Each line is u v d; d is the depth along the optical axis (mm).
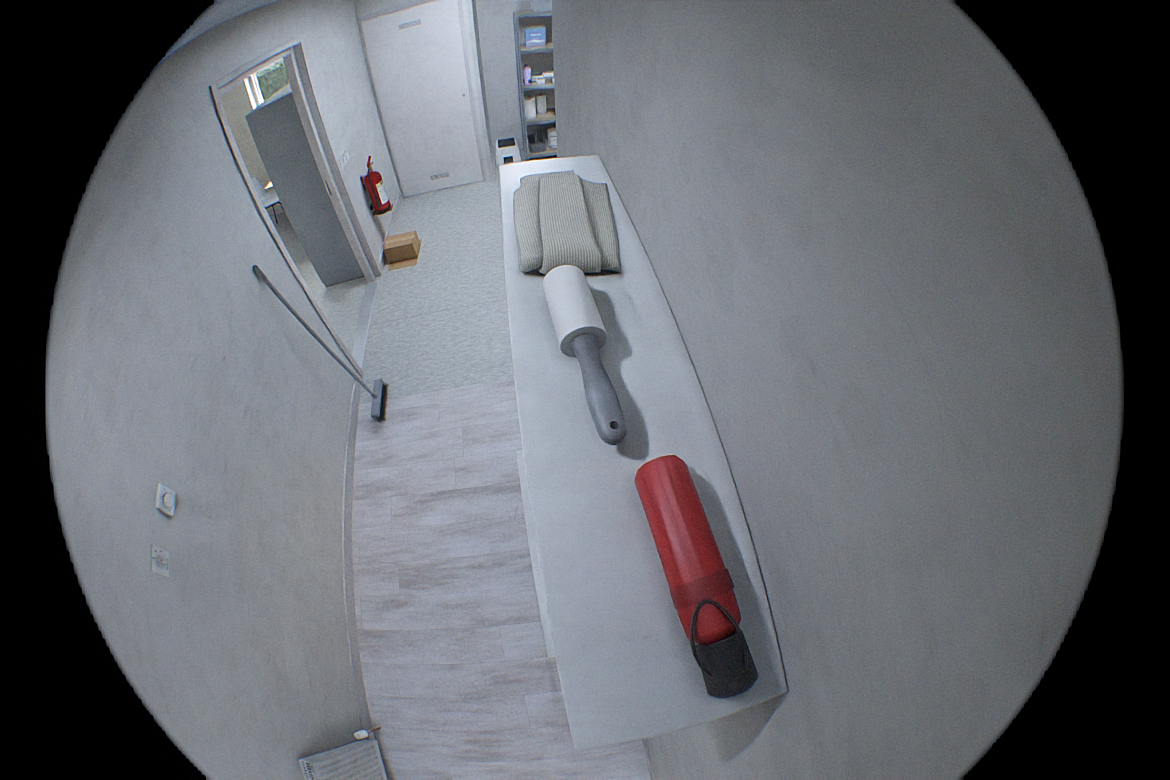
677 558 308
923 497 148
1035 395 79
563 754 1432
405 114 2982
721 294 360
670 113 365
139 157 465
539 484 388
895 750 119
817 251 211
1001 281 89
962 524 120
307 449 1742
